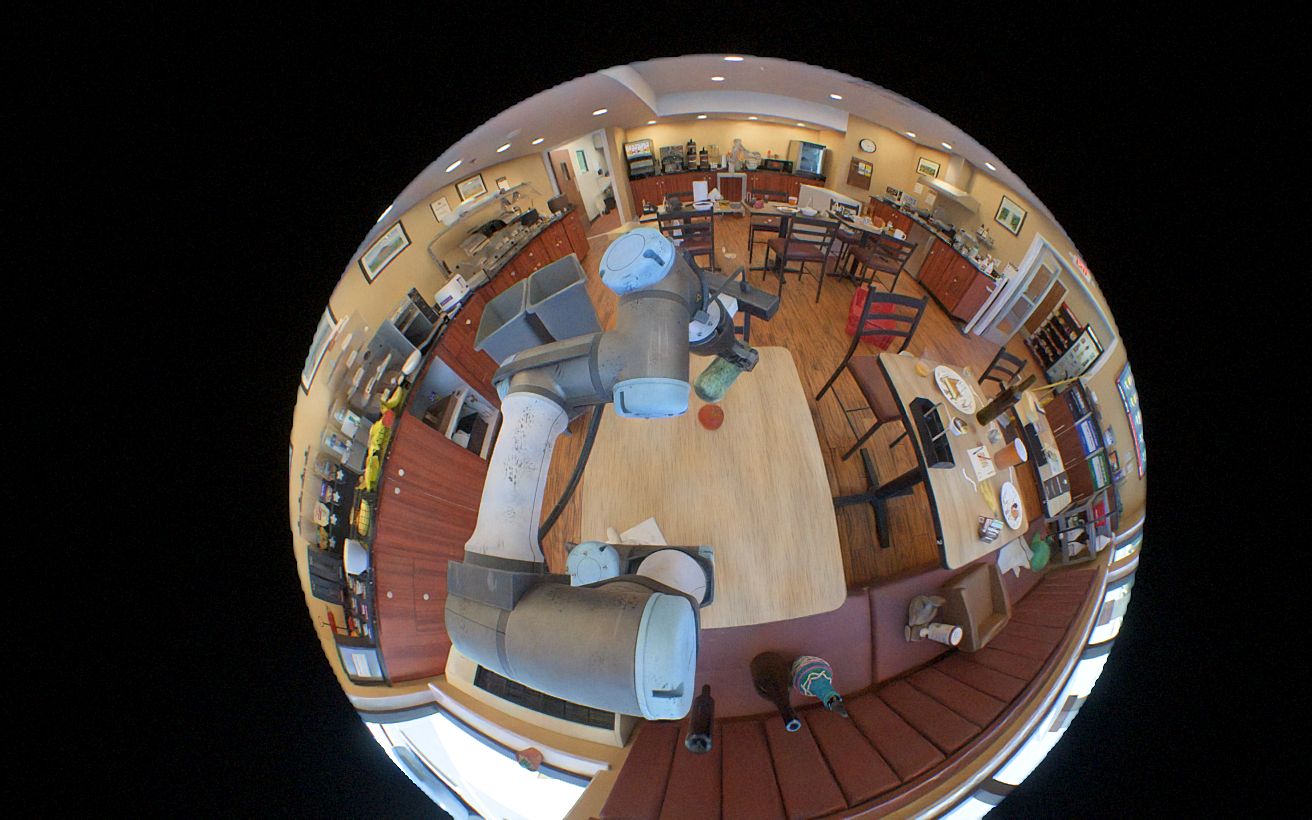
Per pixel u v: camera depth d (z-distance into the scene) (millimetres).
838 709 374
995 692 272
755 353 315
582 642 94
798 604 489
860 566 1191
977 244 1127
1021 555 687
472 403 1310
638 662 90
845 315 1834
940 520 531
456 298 803
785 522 547
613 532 482
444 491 919
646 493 574
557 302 727
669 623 106
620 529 548
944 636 563
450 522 943
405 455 641
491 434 1379
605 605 113
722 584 508
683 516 555
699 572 297
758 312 279
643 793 282
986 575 626
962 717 278
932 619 680
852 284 2052
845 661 661
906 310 1949
